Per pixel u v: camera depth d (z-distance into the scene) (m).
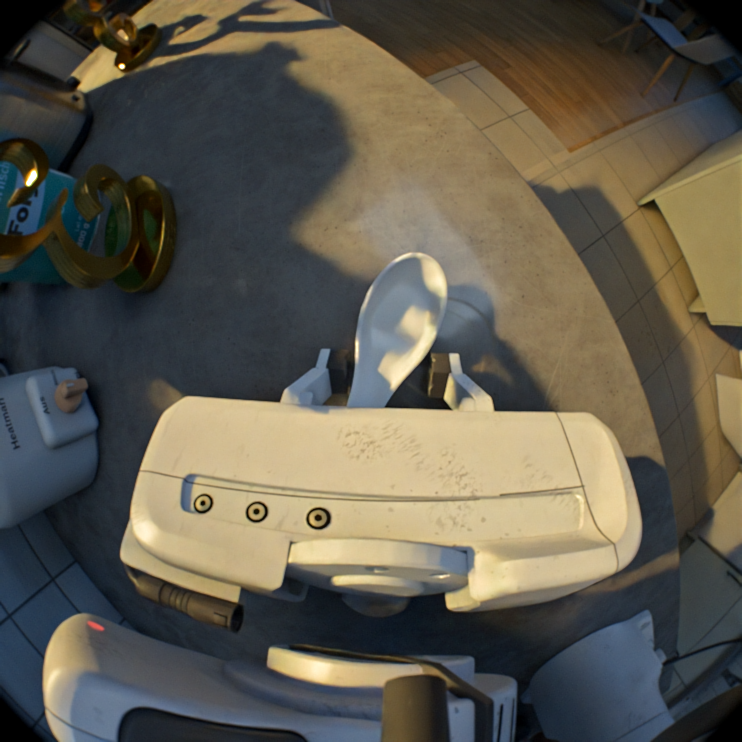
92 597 0.232
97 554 0.236
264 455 0.111
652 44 0.626
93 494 0.220
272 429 0.119
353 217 0.173
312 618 0.218
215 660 0.066
